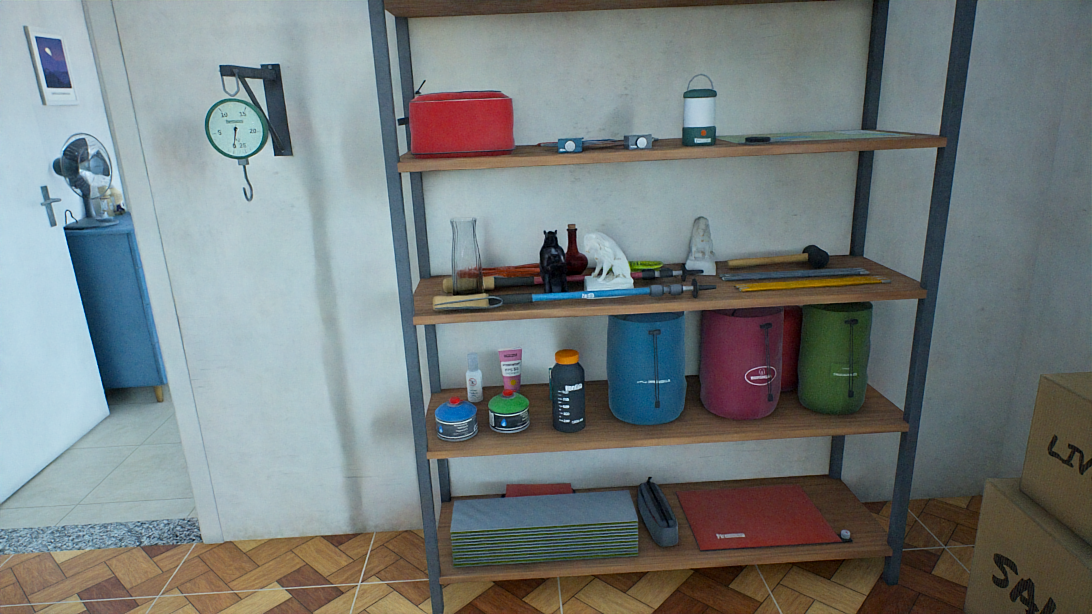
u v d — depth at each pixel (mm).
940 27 1867
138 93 1834
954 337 2140
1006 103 1934
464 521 1894
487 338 2079
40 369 2769
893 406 1871
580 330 2083
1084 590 1390
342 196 1936
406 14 1727
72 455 2864
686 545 1938
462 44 1831
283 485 2198
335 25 1804
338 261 1990
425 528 1805
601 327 2083
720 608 1863
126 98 1825
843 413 1835
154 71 1820
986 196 2011
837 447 2199
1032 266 2081
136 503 2490
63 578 2102
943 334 2136
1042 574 1511
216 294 2005
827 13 1845
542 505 1950
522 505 1953
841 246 2038
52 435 2818
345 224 1960
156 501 2497
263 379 2088
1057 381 1513
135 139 1857
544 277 1724
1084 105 1871
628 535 1884
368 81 1849
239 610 1935
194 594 2007
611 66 1862
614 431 1801
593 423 1850
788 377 1967
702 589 1937
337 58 1828
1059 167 1968
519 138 1909
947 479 2292
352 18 1801
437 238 1982
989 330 2138
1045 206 2027
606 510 1914
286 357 2071
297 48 1817
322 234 1965
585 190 1959
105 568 2140
